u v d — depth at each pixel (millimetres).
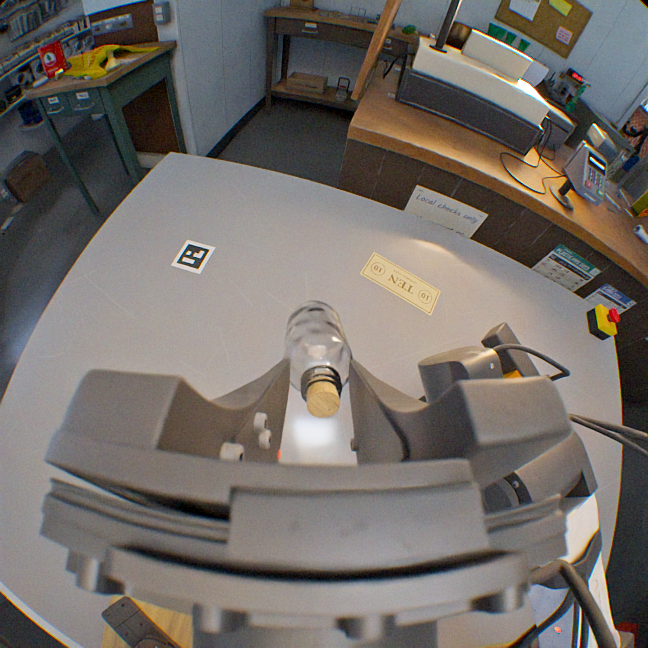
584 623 79
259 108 2067
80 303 446
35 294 1193
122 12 674
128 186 1577
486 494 163
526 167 615
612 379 549
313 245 562
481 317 552
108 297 460
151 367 425
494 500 155
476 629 302
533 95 504
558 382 519
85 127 1866
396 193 705
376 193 723
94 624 229
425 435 51
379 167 648
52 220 1402
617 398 528
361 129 546
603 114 1377
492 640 289
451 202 676
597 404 512
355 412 130
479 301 567
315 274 535
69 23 989
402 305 534
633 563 932
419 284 559
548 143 713
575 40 991
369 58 483
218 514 58
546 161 677
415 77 557
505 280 606
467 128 641
